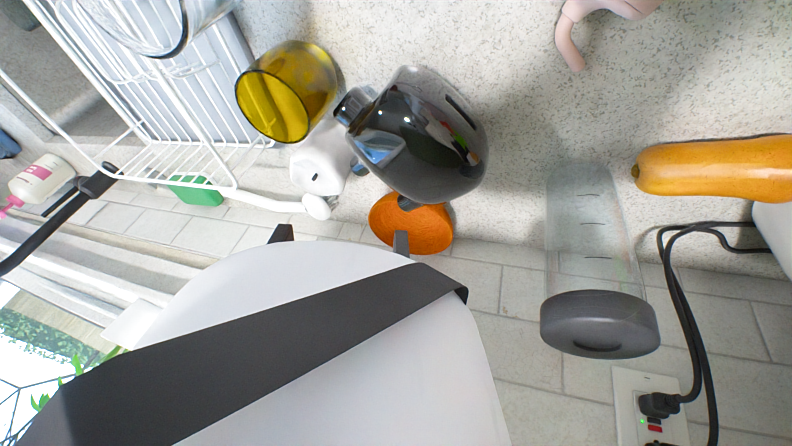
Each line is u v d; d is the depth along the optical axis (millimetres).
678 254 370
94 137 626
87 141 619
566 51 222
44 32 634
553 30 232
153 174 605
